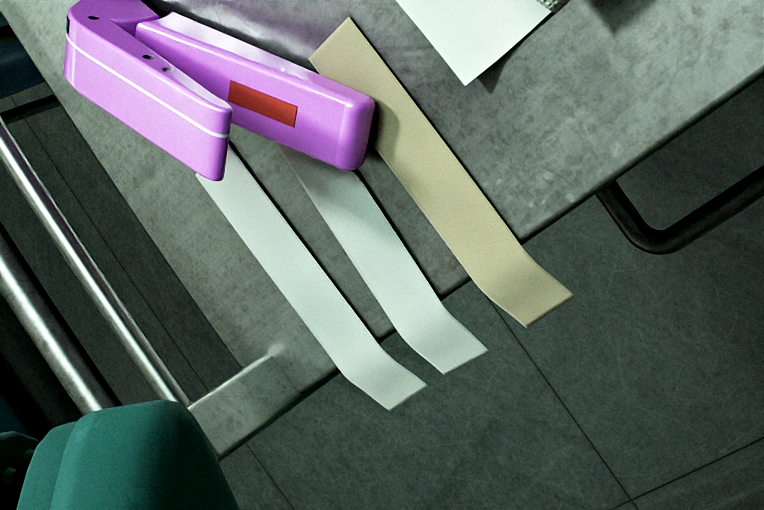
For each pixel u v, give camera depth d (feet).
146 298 6.268
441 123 1.246
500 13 1.154
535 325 4.888
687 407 4.605
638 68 1.094
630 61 1.096
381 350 1.409
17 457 0.285
